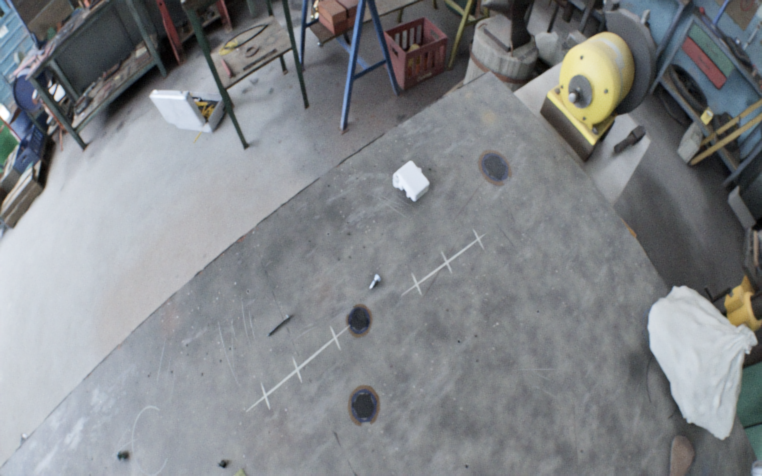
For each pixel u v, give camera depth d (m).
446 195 0.507
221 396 0.373
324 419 0.368
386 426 0.366
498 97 0.616
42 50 1.392
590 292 0.434
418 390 0.385
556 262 0.457
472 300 0.434
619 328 0.407
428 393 0.383
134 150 1.900
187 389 0.373
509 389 0.381
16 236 1.594
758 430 0.594
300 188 1.691
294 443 0.354
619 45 0.500
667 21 2.036
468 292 0.439
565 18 1.663
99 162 1.882
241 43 1.633
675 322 0.336
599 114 0.528
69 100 2.192
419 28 2.388
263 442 0.352
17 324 1.258
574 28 2.604
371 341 0.411
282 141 1.845
